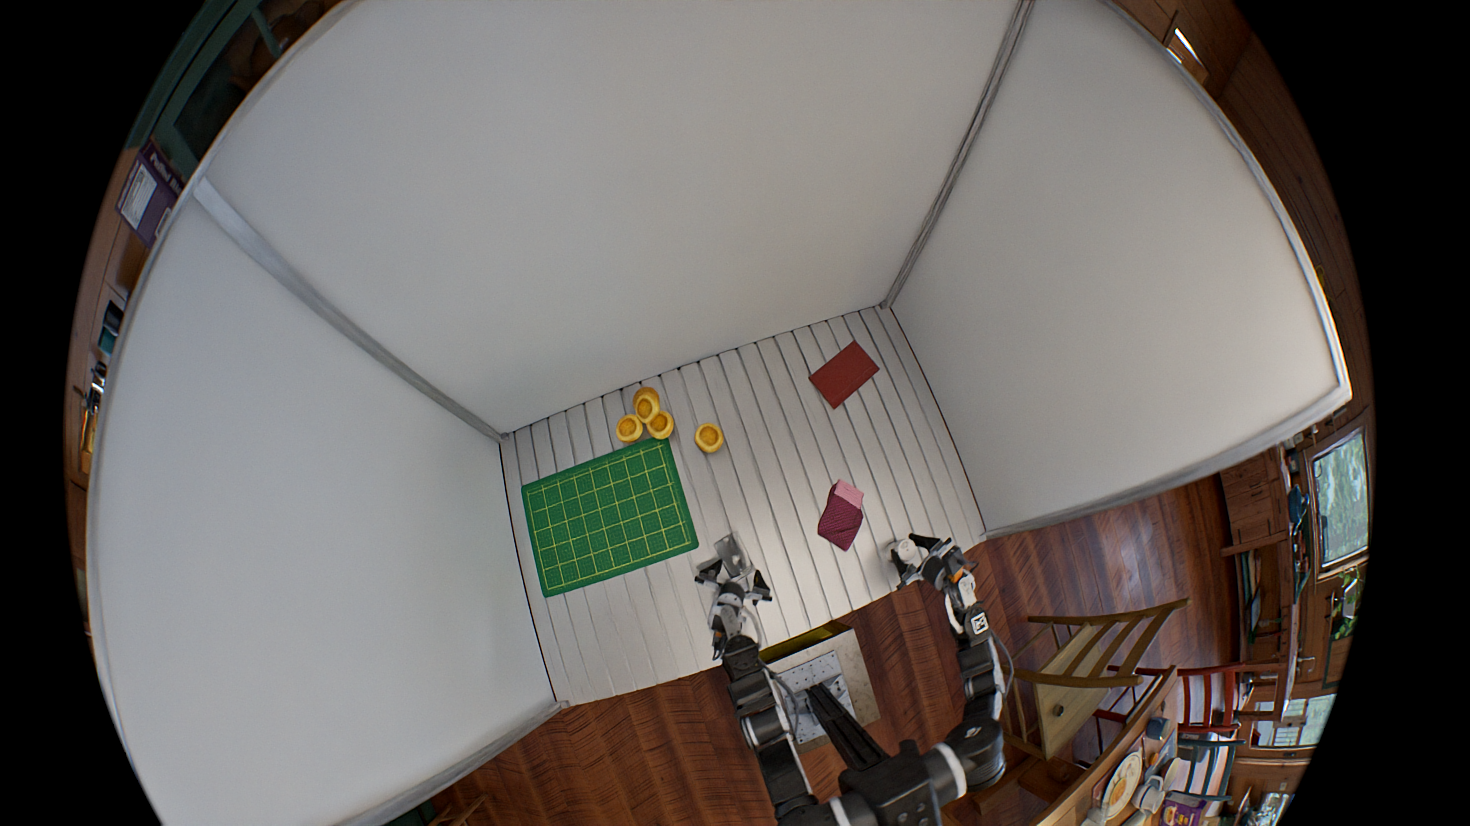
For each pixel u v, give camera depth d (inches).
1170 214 10.32
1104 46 8.41
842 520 39.85
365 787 10.73
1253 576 41.73
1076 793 27.57
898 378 44.61
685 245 28.84
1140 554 62.65
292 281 13.88
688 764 58.17
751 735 24.39
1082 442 23.50
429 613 22.97
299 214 11.64
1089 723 53.28
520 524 41.18
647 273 30.19
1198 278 9.88
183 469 5.81
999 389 32.40
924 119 22.14
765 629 37.93
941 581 31.08
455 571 28.09
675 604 38.80
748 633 37.88
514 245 22.61
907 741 21.83
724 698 61.39
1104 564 63.17
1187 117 5.80
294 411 14.43
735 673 26.69
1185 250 10.19
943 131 23.36
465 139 14.76
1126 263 15.14
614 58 14.33
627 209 23.85
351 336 20.44
